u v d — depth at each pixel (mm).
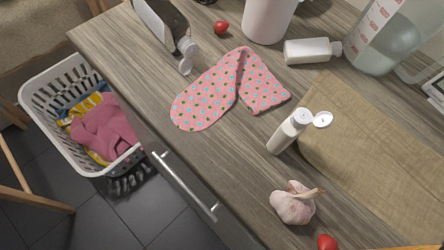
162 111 386
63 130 1284
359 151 385
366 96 431
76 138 1098
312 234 331
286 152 375
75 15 1045
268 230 328
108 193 1177
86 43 426
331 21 500
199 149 366
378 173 373
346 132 397
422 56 482
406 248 236
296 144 382
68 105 1293
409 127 413
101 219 1129
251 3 401
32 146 1237
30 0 898
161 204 1177
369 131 400
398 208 354
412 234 341
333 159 376
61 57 1229
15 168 878
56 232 1092
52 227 1099
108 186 1190
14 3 875
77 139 1100
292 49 427
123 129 1162
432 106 434
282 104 410
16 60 998
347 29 494
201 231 1144
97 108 1207
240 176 354
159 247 1102
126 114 685
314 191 288
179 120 379
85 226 1111
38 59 1150
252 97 403
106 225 1120
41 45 1020
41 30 989
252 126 388
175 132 373
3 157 1203
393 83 448
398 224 344
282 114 402
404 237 338
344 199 354
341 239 331
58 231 1094
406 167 380
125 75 407
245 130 385
